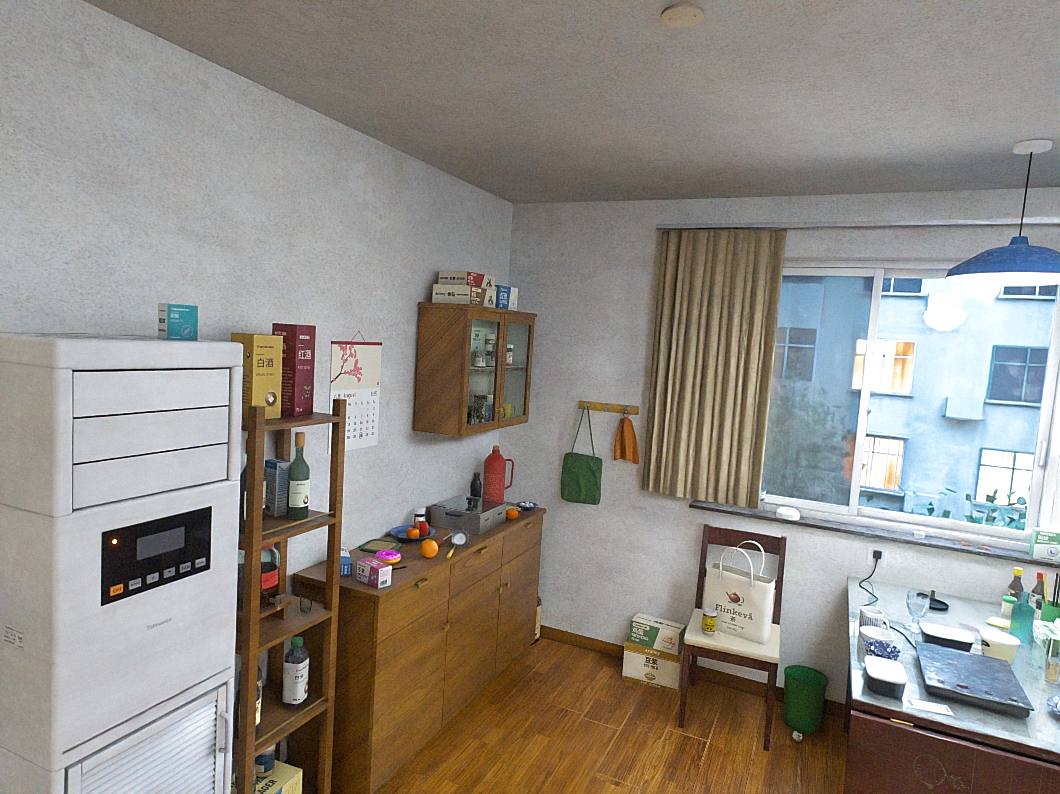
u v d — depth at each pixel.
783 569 3.415
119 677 1.657
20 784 1.592
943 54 1.728
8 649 1.583
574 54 1.854
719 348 3.442
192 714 1.871
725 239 3.404
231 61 2.073
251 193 2.269
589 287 3.828
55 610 1.506
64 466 1.489
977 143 2.405
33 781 1.569
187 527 1.785
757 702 3.500
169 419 1.720
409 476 3.282
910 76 1.871
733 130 2.411
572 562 3.970
